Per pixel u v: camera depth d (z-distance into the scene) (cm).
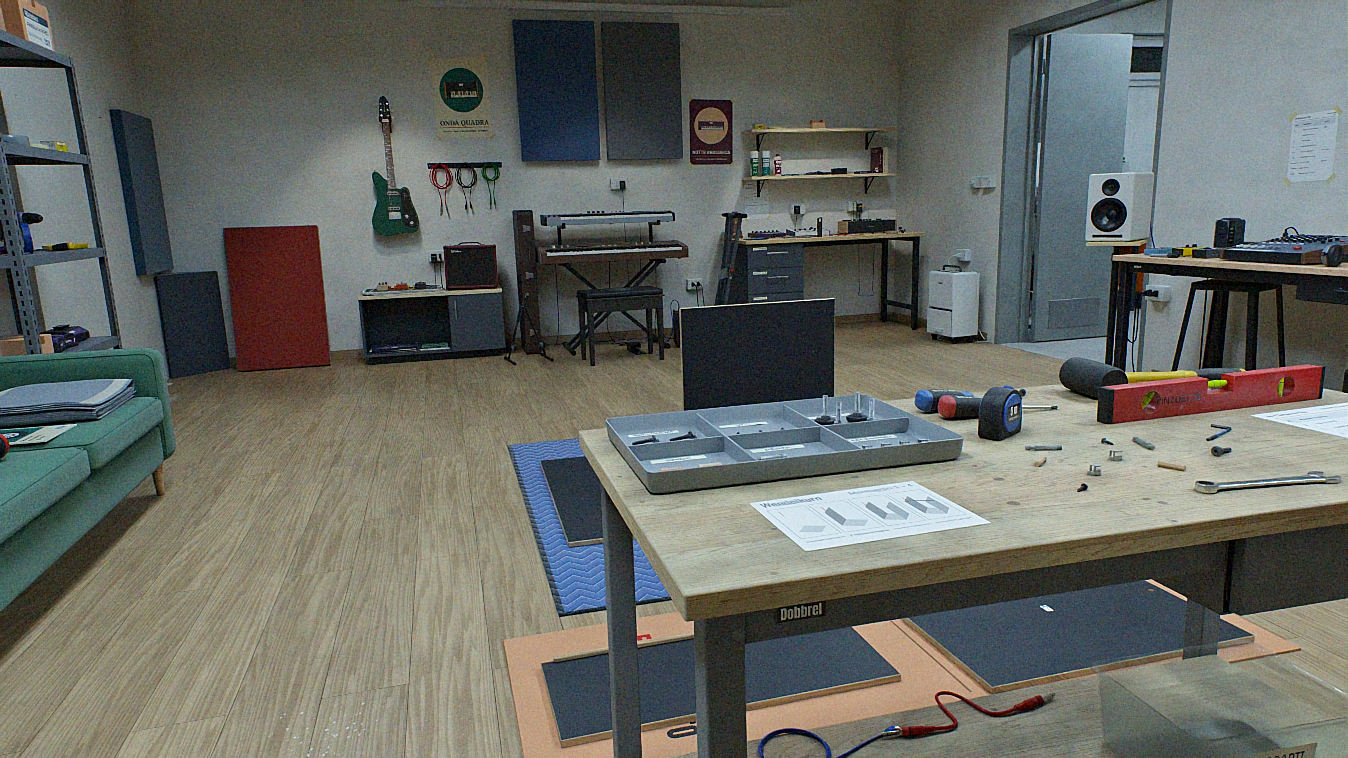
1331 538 97.6
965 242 660.5
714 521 93.8
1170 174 475.0
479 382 556.1
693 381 286.7
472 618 237.0
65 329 409.8
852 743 142.0
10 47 362.8
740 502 99.4
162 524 318.6
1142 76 805.6
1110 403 126.7
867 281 761.7
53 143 395.2
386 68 632.4
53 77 464.6
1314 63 396.6
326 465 384.9
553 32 650.0
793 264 674.4
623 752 138.3
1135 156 808.5
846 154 735.3
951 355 596.0
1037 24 566.7
